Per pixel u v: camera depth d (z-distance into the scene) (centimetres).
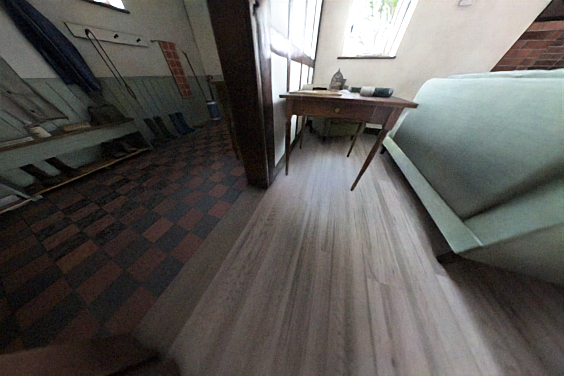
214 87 264.4
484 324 46.6
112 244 72.8
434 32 126.9
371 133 215.3
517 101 45.6
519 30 107.9
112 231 79.3
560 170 34.8
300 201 100.7
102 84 136.9
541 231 36.3
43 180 105.3
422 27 127.8
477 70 131.6
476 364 39.5
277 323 49.1
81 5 112.4
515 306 50.1
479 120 57.1
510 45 114.4
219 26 48.7
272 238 77.7
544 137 38.0
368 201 99.6
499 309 49.6
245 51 50.4
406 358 41.3
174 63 192.0
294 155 157.4
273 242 75.8
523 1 99.2
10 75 88.0
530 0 97.8
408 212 90.6
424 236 76.1
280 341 45.3
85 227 81.2
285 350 43.6
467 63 131.3
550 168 36.1
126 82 154.3
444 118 76.2
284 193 107.6
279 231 81.3
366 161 87.6
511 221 42.4
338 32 153.4
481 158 53.8
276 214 91.5
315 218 88.5
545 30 103.4
